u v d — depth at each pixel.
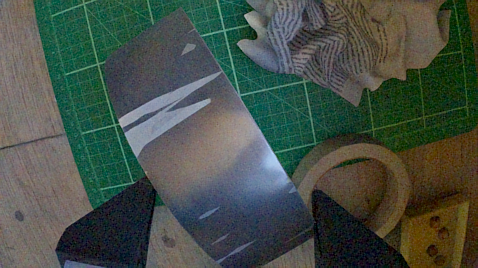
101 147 0.303
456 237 0.328
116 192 0.314
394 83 0.289
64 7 0.272
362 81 0.266
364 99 0.293
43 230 0.330
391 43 0.272
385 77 0.266
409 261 0.336
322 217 0.151
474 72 0.285
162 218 0.324
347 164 0.307
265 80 0.289
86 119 0.297
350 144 0.277
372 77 0.259
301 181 0.285
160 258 0.335
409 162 0.311
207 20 0.277
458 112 0.295
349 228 0.142
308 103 0.294
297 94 0.292
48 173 0.313
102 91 0.290
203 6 0.274
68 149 0.307
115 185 0.312
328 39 0.250
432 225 0.316
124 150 0.304
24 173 0.314
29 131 0.303
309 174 0.283
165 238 0.329
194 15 0.275
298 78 0.288
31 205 0.322
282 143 0.302
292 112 0.295
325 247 0.144
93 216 0.129
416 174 0.314
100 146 0.303
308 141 0.302
